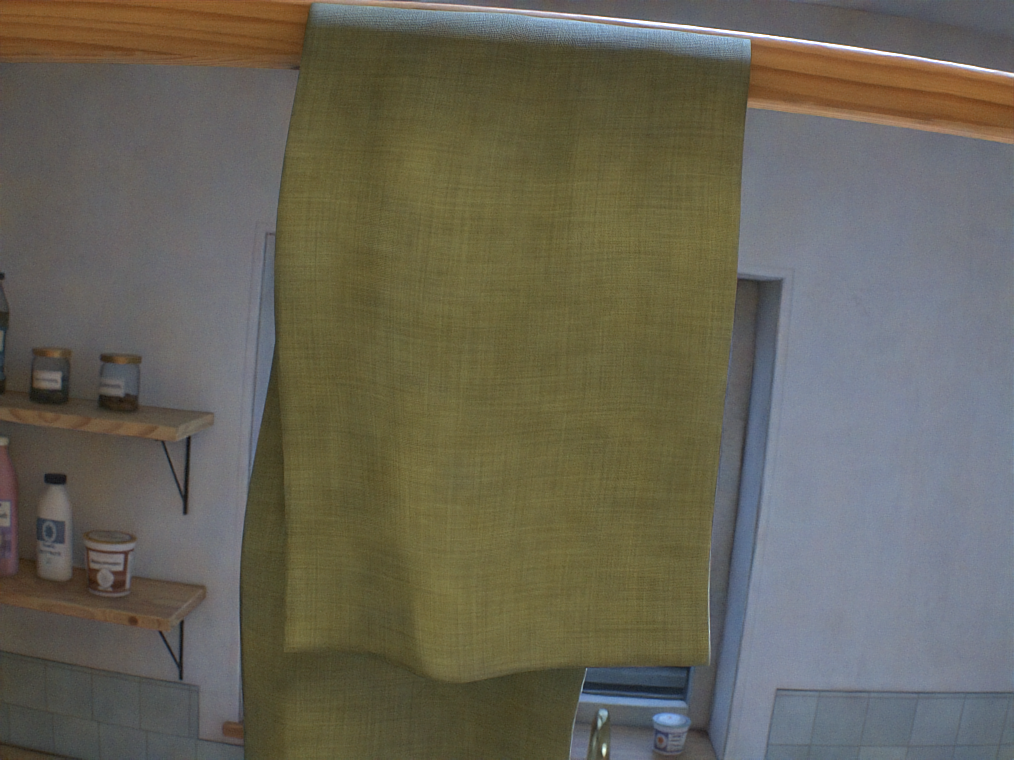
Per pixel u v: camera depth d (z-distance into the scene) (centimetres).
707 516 44.2
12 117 208.8
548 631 45.5
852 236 205.5
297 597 45.9
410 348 44.1
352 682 49.3
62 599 189.9
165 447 195.0
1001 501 206.9
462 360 44.6
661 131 44.3
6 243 209.9
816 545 208.4
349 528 45.0
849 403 206.9
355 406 44.6
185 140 208.1
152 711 212.5
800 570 208.6
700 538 44.3
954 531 207.4
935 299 205.5
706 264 44.2
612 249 44.6
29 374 211.1
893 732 208.6
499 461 44.9
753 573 208.9
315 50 44.4
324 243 44.9
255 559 50.0
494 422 44.9
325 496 45.3
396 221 44.0
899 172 204.6
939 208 204.7
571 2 205.1
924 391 206.3
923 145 204.3
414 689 50.9
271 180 208.0
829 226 205.5
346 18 44.7
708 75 44.0
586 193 44.2
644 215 44.6
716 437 44.1
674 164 44.2
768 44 44.9
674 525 44.7
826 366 206.7
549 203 44.6
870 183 204.9
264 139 207.7
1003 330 205.3
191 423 195.0
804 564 208.6
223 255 208.9
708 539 44.2
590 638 45.7
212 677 212.9
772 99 45.1
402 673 50.4
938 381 206.2
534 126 44.5
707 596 44.2
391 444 44.0
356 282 44.6
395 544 43.8
